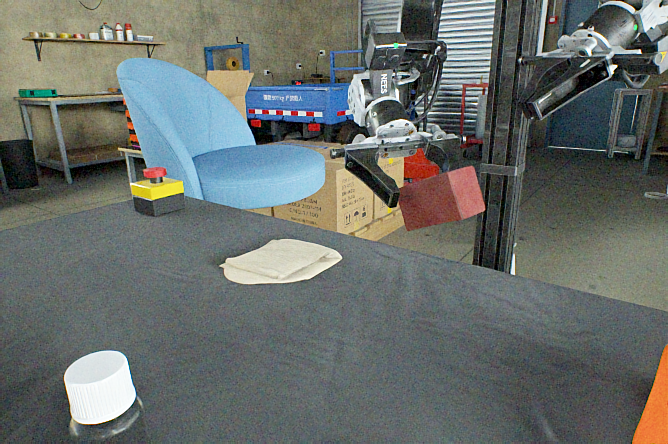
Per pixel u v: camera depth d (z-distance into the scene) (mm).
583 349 399
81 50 4799
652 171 4321
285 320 456
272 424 320
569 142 5652
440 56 769
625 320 444
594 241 2569
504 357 390
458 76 6135
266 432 313
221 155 1811
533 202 3355
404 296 501
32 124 4543
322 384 361
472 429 312
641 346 402
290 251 609
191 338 427
